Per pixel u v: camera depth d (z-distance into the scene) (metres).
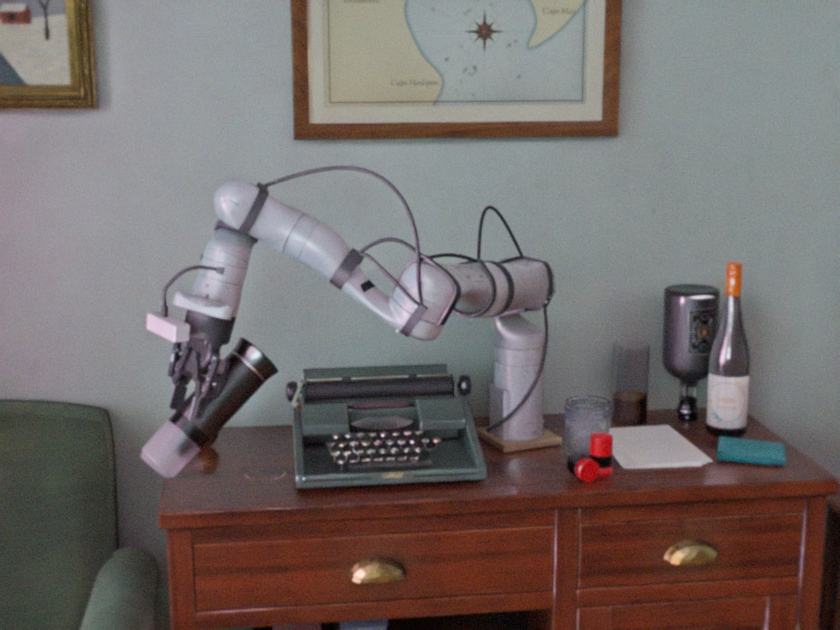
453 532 1.986
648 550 2.038
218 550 1.940
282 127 2.243
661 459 2.127
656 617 2.066
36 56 2.147
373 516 1.946
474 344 2.377
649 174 2.352
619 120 2.322
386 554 1.978
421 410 2.128
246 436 2.282
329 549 1.964
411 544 1.980
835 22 2.338
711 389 2.253
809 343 2.469
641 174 2.350
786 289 2.438
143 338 2.290
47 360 2.275
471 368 2.386
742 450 2.156
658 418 2.386
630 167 2.344
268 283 2.299
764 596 2.086
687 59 2.315
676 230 2.382
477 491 1.987
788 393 2.485
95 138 2.203
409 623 2.437
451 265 1.865
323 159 2.265
